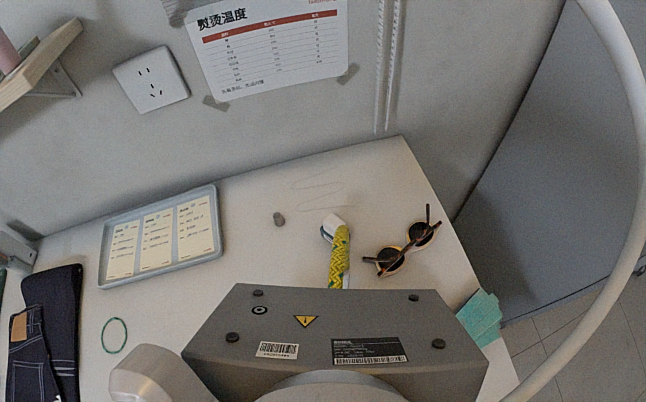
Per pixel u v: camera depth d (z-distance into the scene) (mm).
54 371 318
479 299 340
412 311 136
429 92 480
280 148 511
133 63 288
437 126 567
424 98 491
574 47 346
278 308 137
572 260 482
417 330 118
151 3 243
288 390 78
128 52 281
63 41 193
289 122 466
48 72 245
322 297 151
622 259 64
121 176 445
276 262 434
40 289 382
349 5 317
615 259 364
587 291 444
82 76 276
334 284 202
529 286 645
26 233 461
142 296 412
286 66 374
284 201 492
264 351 101
